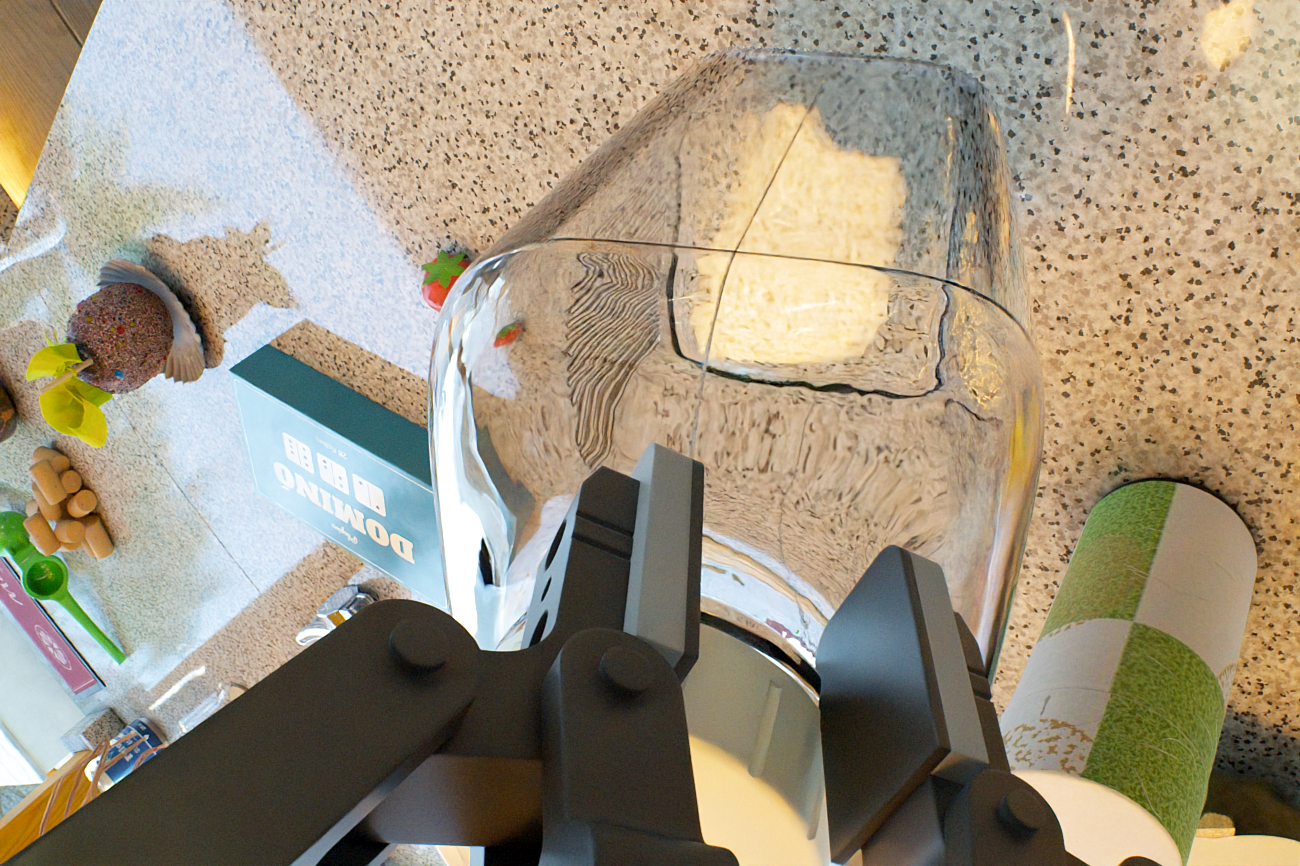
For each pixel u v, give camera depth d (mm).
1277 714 435
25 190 952
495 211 538
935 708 114
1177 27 321
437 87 515
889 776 116
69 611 1292
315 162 595
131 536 1089
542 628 116
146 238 746
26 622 1599
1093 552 395
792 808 124
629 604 111
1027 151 374
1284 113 315
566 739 87
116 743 1282
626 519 124
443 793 91
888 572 138
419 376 647
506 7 466
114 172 725
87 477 1075
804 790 127
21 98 972
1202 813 414
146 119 668
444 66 505
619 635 100
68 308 886
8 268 921
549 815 84
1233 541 386
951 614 130
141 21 617
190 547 1005
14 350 1016
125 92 666
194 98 627
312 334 688
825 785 129
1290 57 305
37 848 60
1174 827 298
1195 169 343
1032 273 399
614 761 88
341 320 662
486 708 93
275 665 1043
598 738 89
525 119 496
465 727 90
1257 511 394
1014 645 502
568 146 490
